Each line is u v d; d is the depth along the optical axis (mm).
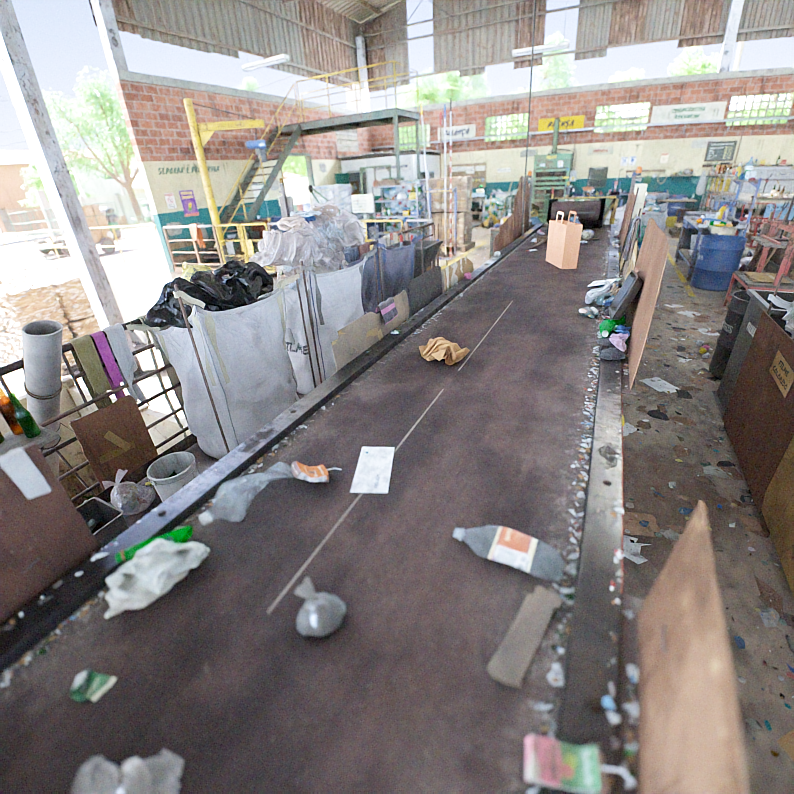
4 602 864
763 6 10187
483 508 1126
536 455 1318
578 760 579
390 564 980
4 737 675
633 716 646
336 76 14068
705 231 7146
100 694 736
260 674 768
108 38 7471
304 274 2813
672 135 12207
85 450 2253
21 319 9322
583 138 13297
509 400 1642
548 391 1688
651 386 3336
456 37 13756
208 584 956
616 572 879
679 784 454
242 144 10833
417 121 11232
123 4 7831
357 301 3559
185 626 863
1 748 660
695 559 598
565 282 3256
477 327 2428
